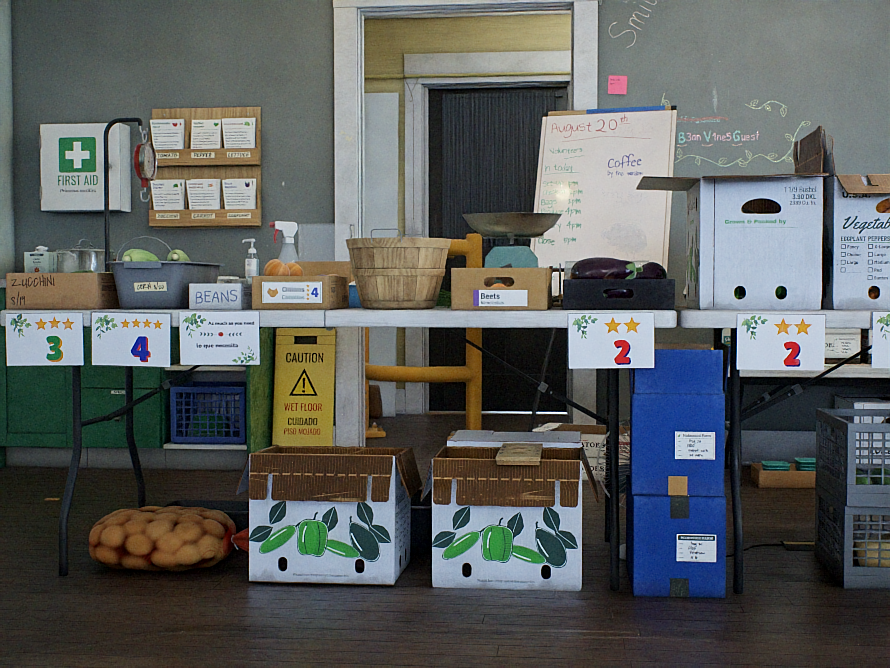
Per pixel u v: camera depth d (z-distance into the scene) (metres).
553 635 2.742
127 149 5.588
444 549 3.173
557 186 5.276
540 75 7.412
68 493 3.346
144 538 3.310
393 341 7.444
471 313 3.096
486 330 7.643
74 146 5.510
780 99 5.293
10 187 5.666
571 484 3.100
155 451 5.280
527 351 7.613
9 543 3.740
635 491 3.084
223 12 5.554
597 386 5.429
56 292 3.243
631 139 5.231
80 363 3.215
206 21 5.564
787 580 3.257
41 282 3.246
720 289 3.079
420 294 3.199
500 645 2.665
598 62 5.374
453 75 7.448
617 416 3.234
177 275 3.230
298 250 5.557
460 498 3.118
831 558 3.326
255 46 5.543
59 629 2.794
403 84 7.530
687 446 3.061
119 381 5.208
